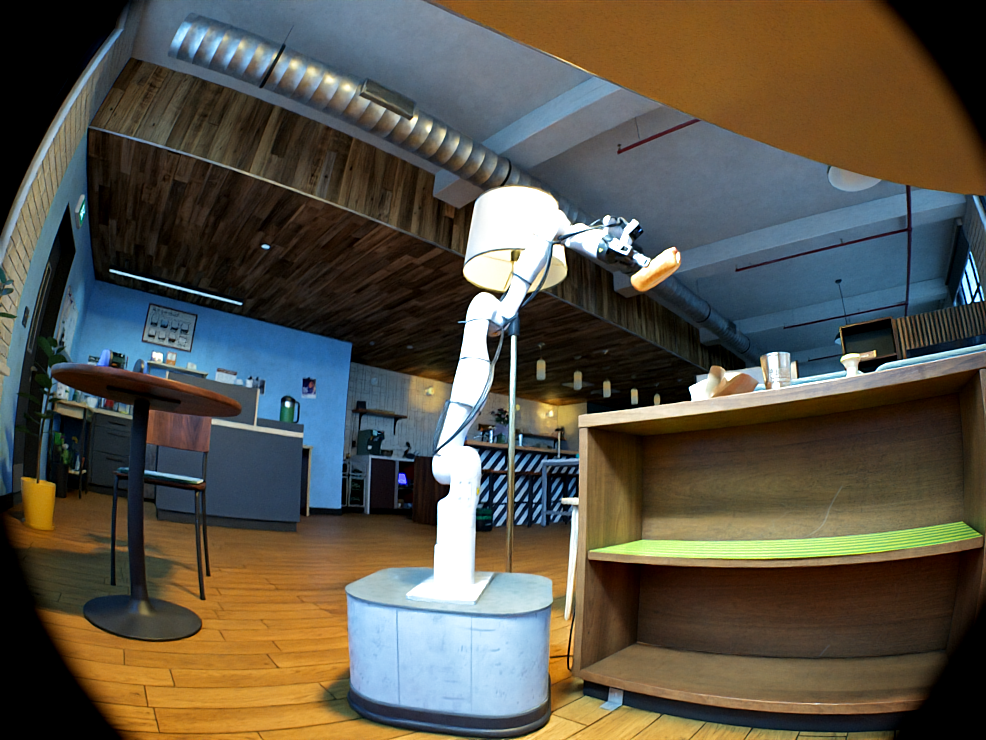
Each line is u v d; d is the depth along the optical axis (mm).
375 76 2883
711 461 1160
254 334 5846
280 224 3588
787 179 3734
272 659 1035
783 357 901
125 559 1592
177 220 3289
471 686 806
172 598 1302
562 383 9410
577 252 5627
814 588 878
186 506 3194
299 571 2294
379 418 8340
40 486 1495
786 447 1018
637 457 1290
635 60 167
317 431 6353
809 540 893
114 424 3821
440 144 2953
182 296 4975
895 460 801
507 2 141
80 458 2930
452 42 2612
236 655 992
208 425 1896
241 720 656
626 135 3517
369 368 8340
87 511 2417
